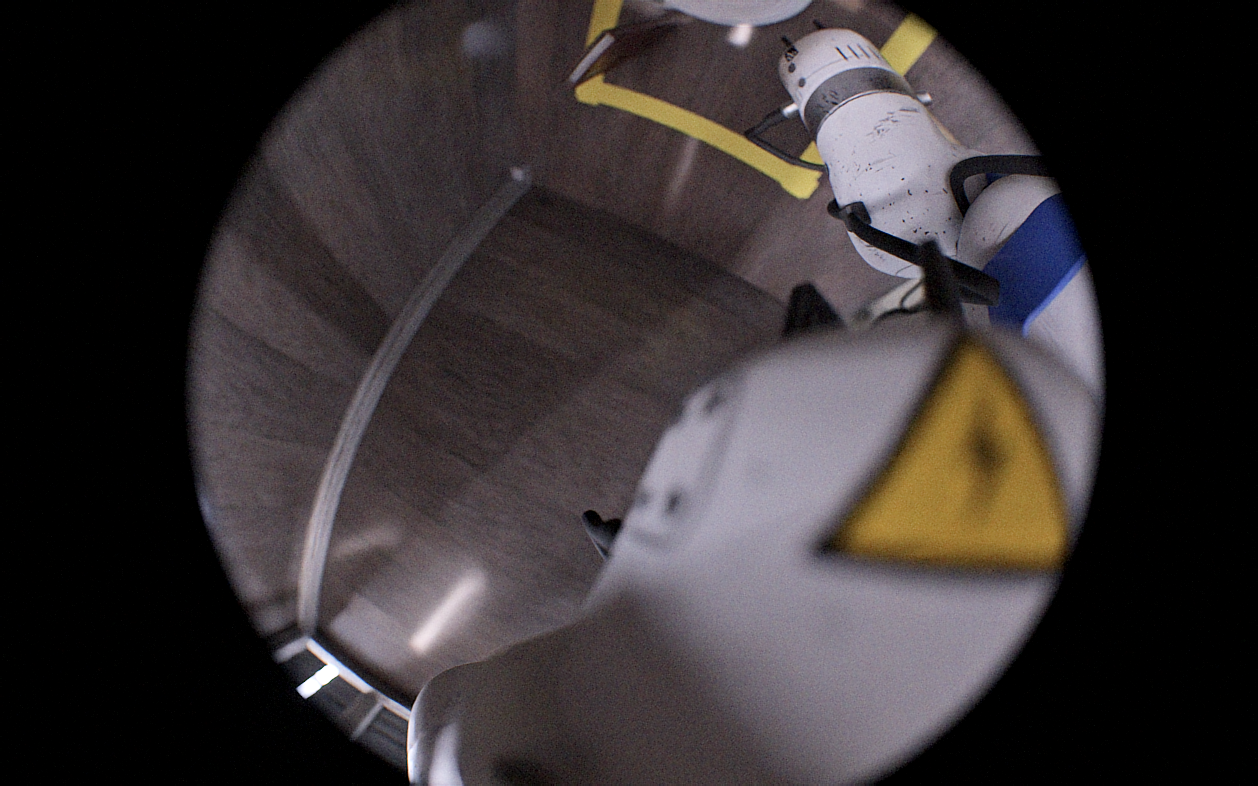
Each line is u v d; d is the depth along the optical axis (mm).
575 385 478
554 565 406
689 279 571
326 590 283
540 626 374
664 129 368
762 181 390
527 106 375
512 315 482
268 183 94
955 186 65
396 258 346
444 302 461
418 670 294
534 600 384
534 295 499
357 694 1373
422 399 418
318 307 238
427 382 426
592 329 506
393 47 115
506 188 509
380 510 359
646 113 350
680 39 228
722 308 571
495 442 431
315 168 141
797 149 318
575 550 418
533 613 378
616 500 449
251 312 137
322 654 213
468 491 404
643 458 474
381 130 191
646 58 266
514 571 390
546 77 318
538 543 409
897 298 1222
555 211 549
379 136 195
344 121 137
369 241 278
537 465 437
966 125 144
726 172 402
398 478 380
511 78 315
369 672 256
